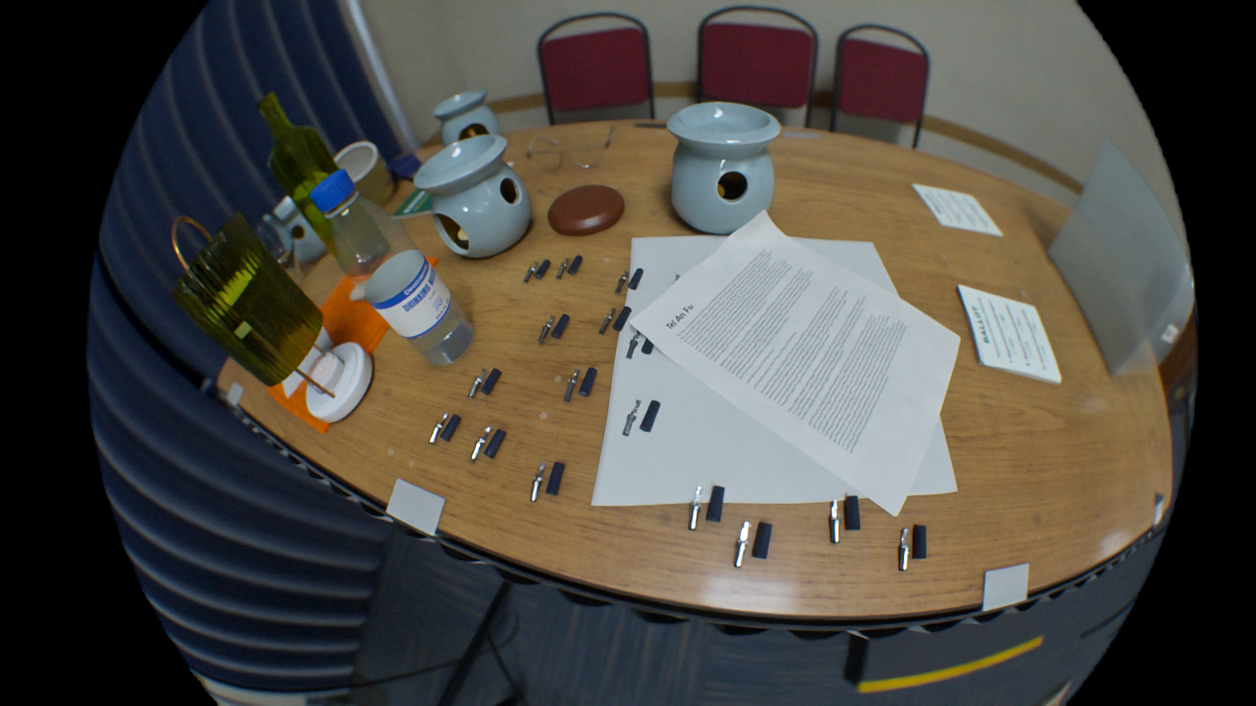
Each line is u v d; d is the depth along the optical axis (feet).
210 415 1.549
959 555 0.591
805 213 1.357
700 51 3.378
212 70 0.779
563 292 1.222
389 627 3.083
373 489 0.860
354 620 2.796
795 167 1.586
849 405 0.870
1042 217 1.309
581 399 0.977
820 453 0.810
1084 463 0.579
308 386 1.003
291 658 1.709
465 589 3.441
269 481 2.129
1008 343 0.872
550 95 3.858
